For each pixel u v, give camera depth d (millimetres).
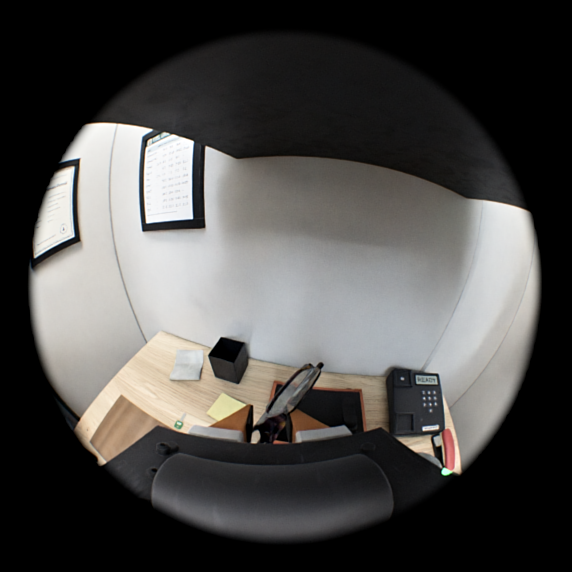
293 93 88
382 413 360
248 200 349
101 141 238
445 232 281
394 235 318
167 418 309
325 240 355
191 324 551
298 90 83
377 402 395
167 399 360
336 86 70
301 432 73
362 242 340
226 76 58
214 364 432
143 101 52
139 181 344
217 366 433
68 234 252
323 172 297
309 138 192
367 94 71
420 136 104
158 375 423
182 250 434
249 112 121
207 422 330
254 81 69
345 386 456
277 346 506
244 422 88
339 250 357
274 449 53
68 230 248
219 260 424
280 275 408
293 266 393
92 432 146
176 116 99
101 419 206
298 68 54
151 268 489
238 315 485
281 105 109
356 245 345
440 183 226
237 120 137
